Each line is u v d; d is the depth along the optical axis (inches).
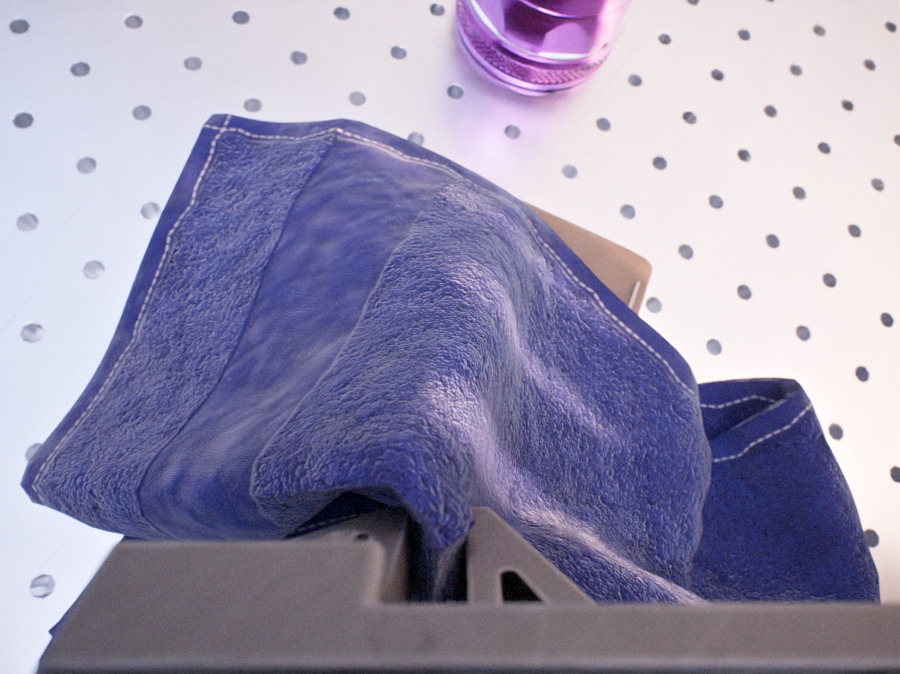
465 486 4.76
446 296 6.06
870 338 9.62
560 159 9.60
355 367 5.66
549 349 7.48
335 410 5.09
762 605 2.63
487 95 9.70
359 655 2.47
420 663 2.44
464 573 5.03
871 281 9.89
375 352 5.73
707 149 10.06
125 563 2.90
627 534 7.12
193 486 5.41
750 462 7.88
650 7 10.64
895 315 9.80
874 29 11.29
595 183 9.59
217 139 8.63
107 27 9.03
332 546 2.97
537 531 5.88
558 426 7.01
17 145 8.39
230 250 7.74
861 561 7.14
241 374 6.55
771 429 7.62
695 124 10.15
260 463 5.01
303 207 7.54
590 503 7.01
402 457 4.42
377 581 2.83
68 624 2.62
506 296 6.59
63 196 8.30
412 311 6.01
